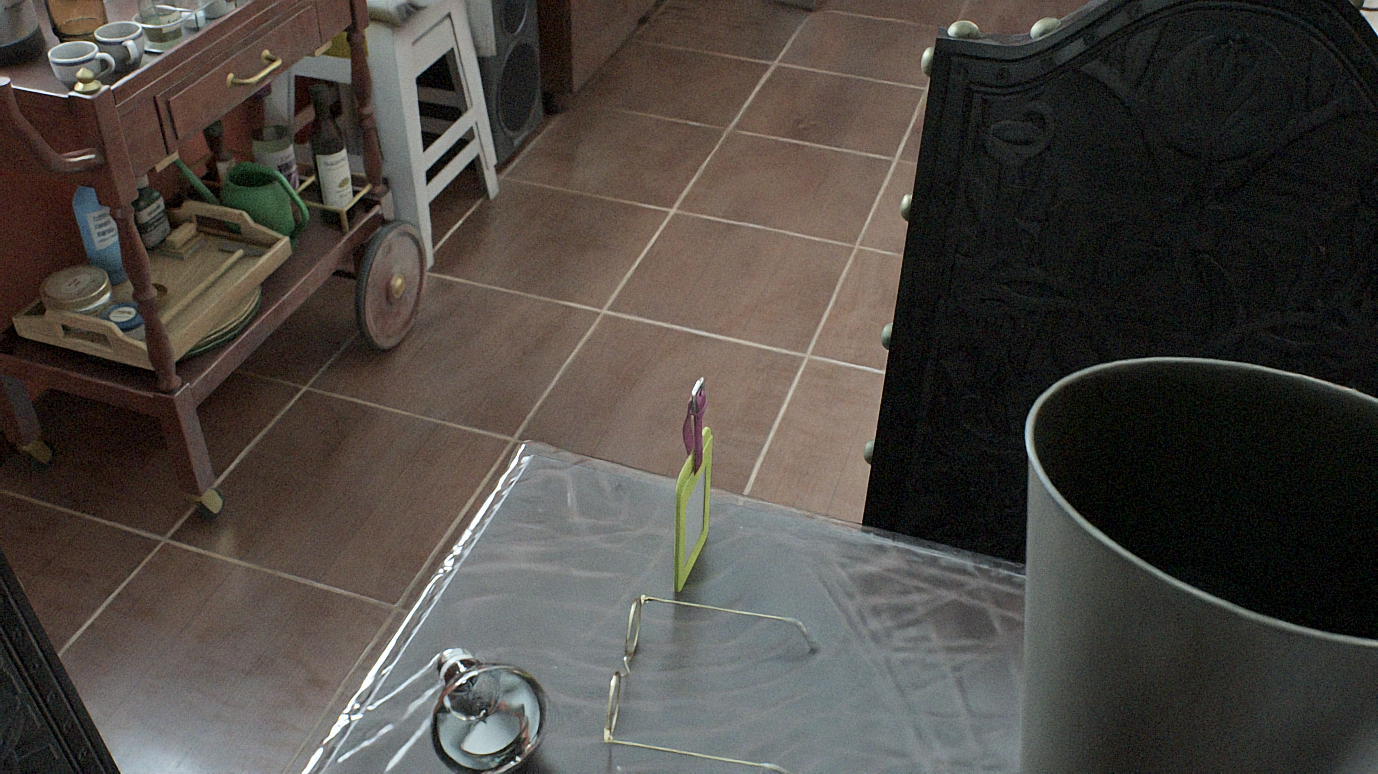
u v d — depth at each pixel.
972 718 0.900
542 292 2.666
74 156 1.635
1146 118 0.988
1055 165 1.025
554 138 3.195
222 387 2.398
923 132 1.044
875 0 3.949
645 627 0.959
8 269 2.135
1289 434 0.743
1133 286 1.057
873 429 2.345
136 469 2.216
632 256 2.781
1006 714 0.903
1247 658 0.600
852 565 1.013
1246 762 0.644
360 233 2.344
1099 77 0.983
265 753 1.770
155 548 2.072
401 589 2.015
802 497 2.200
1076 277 1.067
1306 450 0.743
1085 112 0.998
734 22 3.788
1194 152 0.991
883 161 3.140
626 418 2.354
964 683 0.924
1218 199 1.004
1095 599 0.645
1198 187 1.003
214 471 2.217
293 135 2.641
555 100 3.269
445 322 2.575
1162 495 0.787
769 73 3.521
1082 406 0.733
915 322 1.129
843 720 0.896
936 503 1.218
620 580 0.996
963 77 1.012
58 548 2.064
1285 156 0.975
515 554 1.014
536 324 2.576
